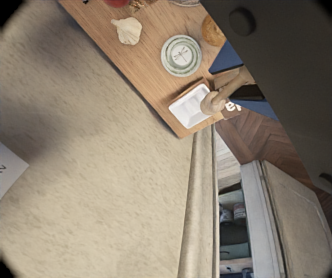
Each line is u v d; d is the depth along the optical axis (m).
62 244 0.229
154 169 0.457
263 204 1.400
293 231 1.238
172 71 0.438
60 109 0.311
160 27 0.394
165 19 0.382
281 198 1.443
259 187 1.530
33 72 0.291
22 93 0.263
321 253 1.273
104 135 0.371
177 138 0.627
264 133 1.564
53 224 0.231
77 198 0.274
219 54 0.082
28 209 0.213
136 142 0.444
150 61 0.449
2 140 0.217
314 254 1.216
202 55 0.421
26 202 0.215
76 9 0.386
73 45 0.397
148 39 0.415
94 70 0.425
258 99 0.087
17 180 0.216
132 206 0.355
